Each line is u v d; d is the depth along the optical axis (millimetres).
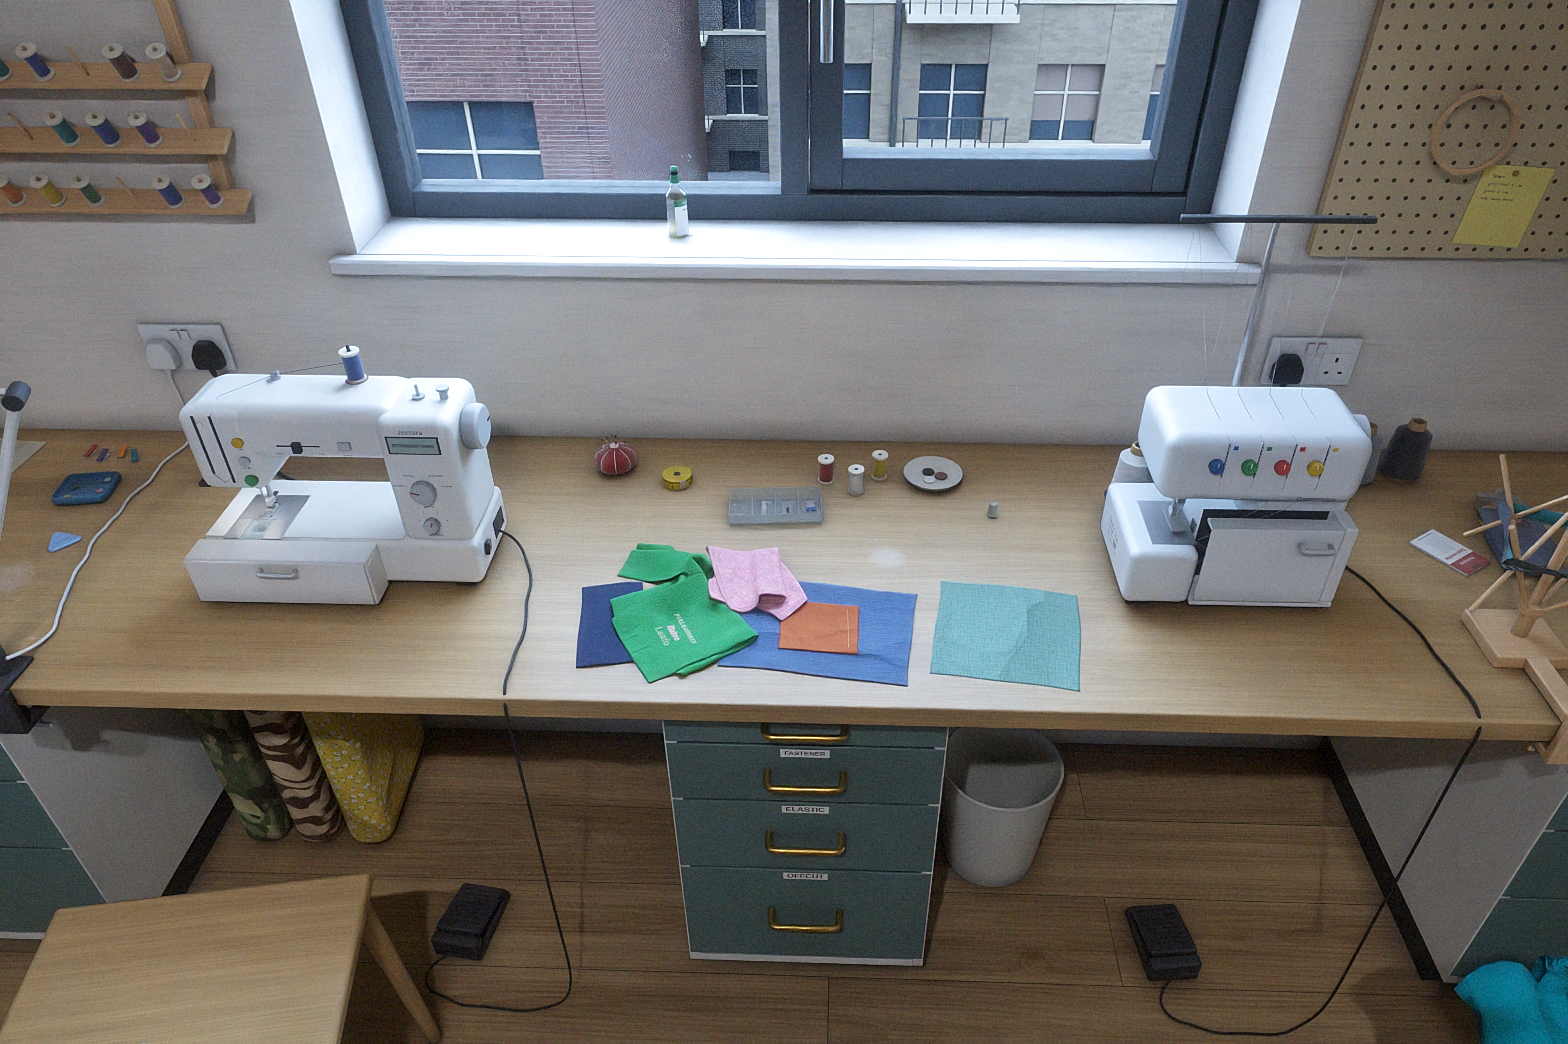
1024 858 2015
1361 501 1761
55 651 1495
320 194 1684
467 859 2119
